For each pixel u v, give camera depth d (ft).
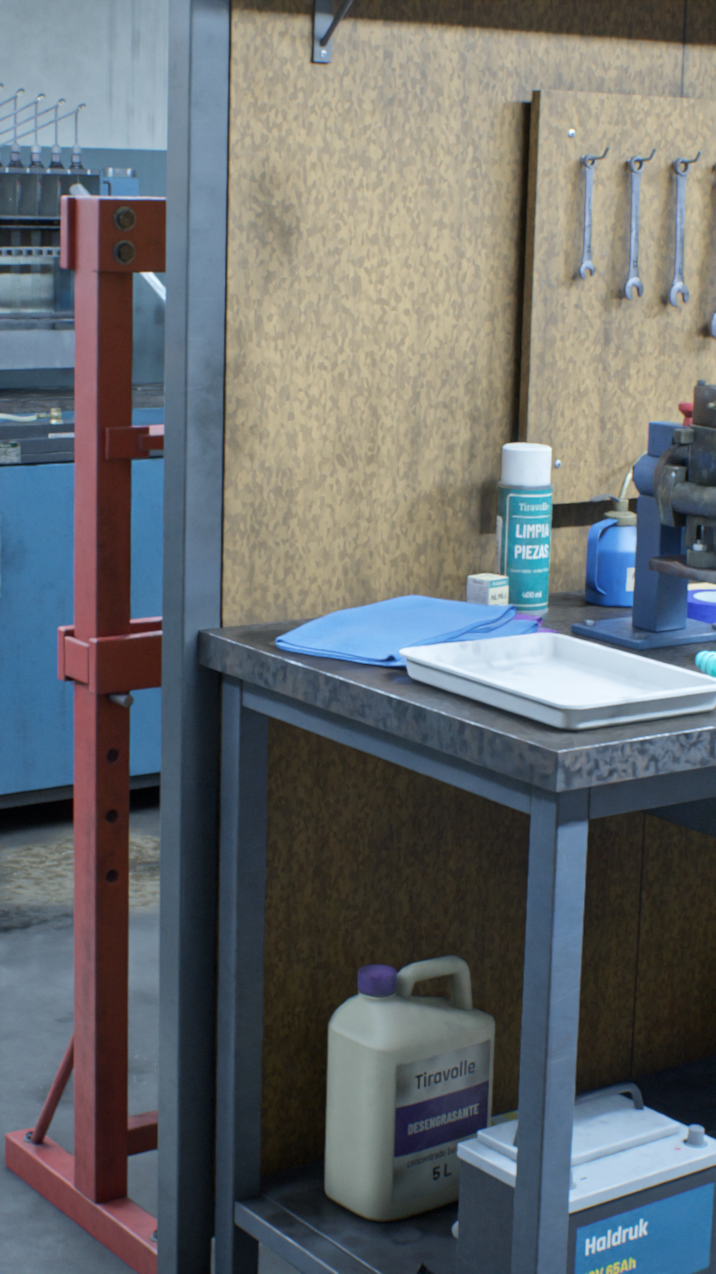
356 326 8.707
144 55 18.737
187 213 8.208
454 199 8.866
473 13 8.764
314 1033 9.190
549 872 7.042
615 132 9.109
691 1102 9.905
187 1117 8.901
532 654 8.085
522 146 9.011
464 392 9.059
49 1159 10.315
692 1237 8.056
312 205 8.498
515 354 9.173
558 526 9.461
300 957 9.082
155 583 16.057
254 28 8.224
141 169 18.906
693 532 8.184
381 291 8.745
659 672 7.647
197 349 8.324
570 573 9.543
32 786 15.774
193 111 8.142
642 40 9.266
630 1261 7.879
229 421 8.456
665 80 9.373
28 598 15.502
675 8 9.337
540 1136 7.199
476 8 8.768
